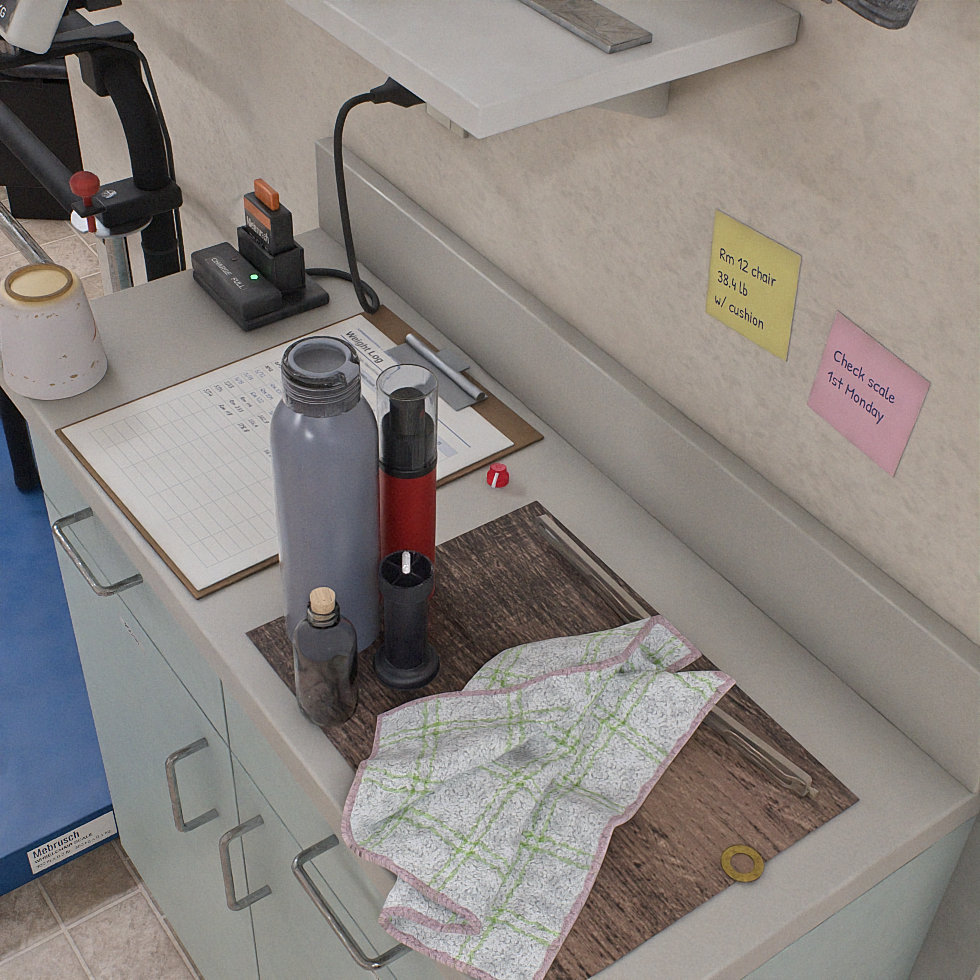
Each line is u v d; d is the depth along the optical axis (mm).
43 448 1291
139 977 1715
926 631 886
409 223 1230
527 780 868
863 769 917
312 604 867
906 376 844
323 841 986
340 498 873
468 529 1070
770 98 853
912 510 883
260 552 1036
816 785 904
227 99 1487
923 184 783
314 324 1258
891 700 937
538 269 1126
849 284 856
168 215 1440
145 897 1796
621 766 900
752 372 959
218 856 1316
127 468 1099
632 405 1056
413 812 863
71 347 1147
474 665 967
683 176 944
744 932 826
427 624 932
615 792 889
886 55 772
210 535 1047
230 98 1480
